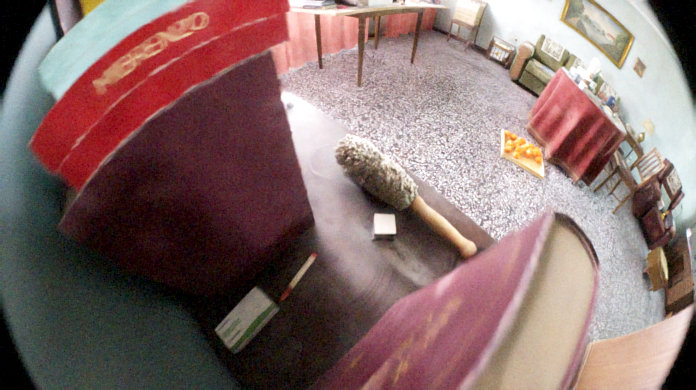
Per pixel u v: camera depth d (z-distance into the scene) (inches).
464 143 58.26
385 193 13.09
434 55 93.61
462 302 3.09
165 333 6.86
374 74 77.57
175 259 6.43
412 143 57.29
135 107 2.99
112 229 3.73
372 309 11.30
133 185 3.86
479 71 88.62
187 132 4.46
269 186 8.42
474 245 12.14
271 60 4.99
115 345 3.50
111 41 1.98
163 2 2.40
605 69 45.63
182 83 3.63
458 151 56.41
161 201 4.87
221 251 8.40
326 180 15.64
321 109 64.73
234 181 6.82
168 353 6.02
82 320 2.61
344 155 13.79
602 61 44.49
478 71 88.42
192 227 6.40
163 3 2.42
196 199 5.93
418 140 57.99
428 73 80.73
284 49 67.68
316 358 9.89
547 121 53.70
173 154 4.47
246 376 9.06
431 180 50.99
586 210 46.80
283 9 4.04
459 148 57.05
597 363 5.01
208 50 3.58
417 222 13.99
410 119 62.75
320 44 70.08
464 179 51.39
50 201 2.82
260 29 4.14
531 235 2.31
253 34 4.11
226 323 9.83
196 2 2.47
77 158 2.16
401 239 13.40
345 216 14.20
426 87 73.86
